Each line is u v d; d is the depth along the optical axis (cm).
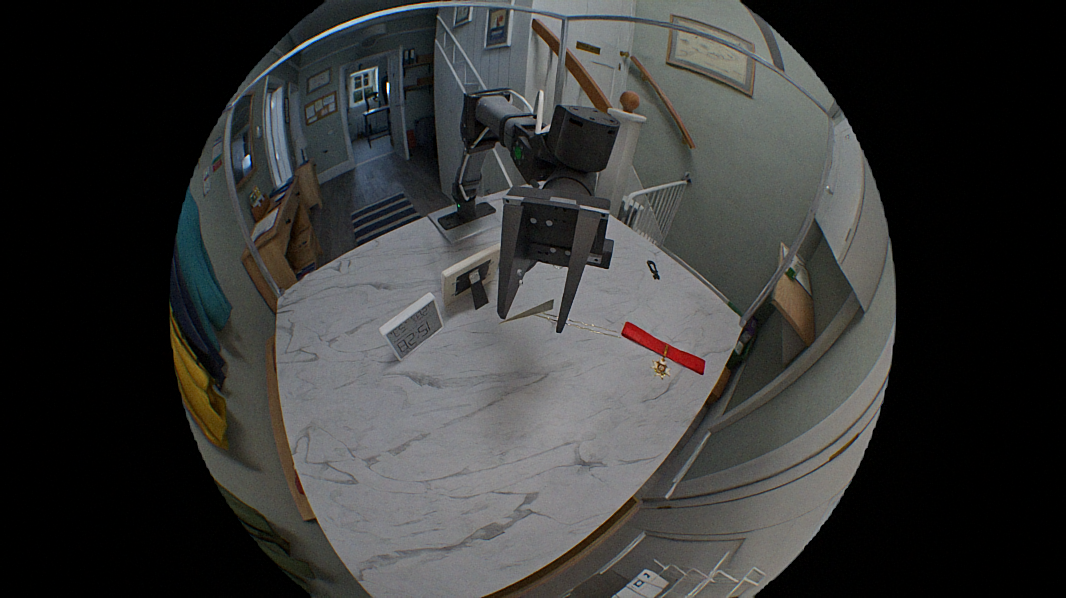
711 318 62.1
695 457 85.1
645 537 58.0
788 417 40.6
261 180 88.4
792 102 39.4
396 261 67.8
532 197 23.0
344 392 42.0
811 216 30.2
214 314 27.7
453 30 105.1
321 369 44.1
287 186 106.5
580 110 22.0
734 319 62.6
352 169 330.0
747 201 109.6
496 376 48.8
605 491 35.3
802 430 29.3
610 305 62.4
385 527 26.5
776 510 17.6
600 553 65.7
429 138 376.6
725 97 81.6
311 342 47.9
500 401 45.6
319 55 117.6
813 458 17.4
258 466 28.9
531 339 54.8
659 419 44.1
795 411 38.5
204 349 17.3
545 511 32.9
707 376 50.3
